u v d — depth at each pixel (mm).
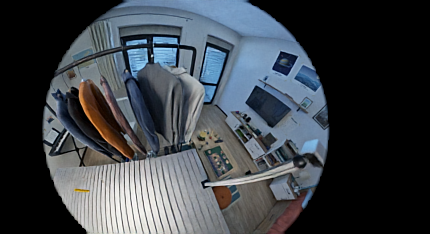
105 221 204
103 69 845
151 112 644
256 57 1076
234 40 1184
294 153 661
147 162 563
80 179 310
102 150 451
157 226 279
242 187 1139
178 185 483
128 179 448
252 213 773
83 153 1055
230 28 925
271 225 422
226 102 2487
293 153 678
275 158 1163
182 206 388
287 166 77
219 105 2864
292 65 519
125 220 257
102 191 331
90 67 768
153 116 671
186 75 370
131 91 267
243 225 655
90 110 217
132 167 513
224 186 1086
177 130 543
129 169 504
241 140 1795
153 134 484
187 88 420
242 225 658
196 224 309
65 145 635
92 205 238
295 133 765
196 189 472
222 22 792
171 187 467
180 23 803
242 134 1861
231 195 971
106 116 425
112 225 209
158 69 315
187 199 422
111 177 420
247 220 703
